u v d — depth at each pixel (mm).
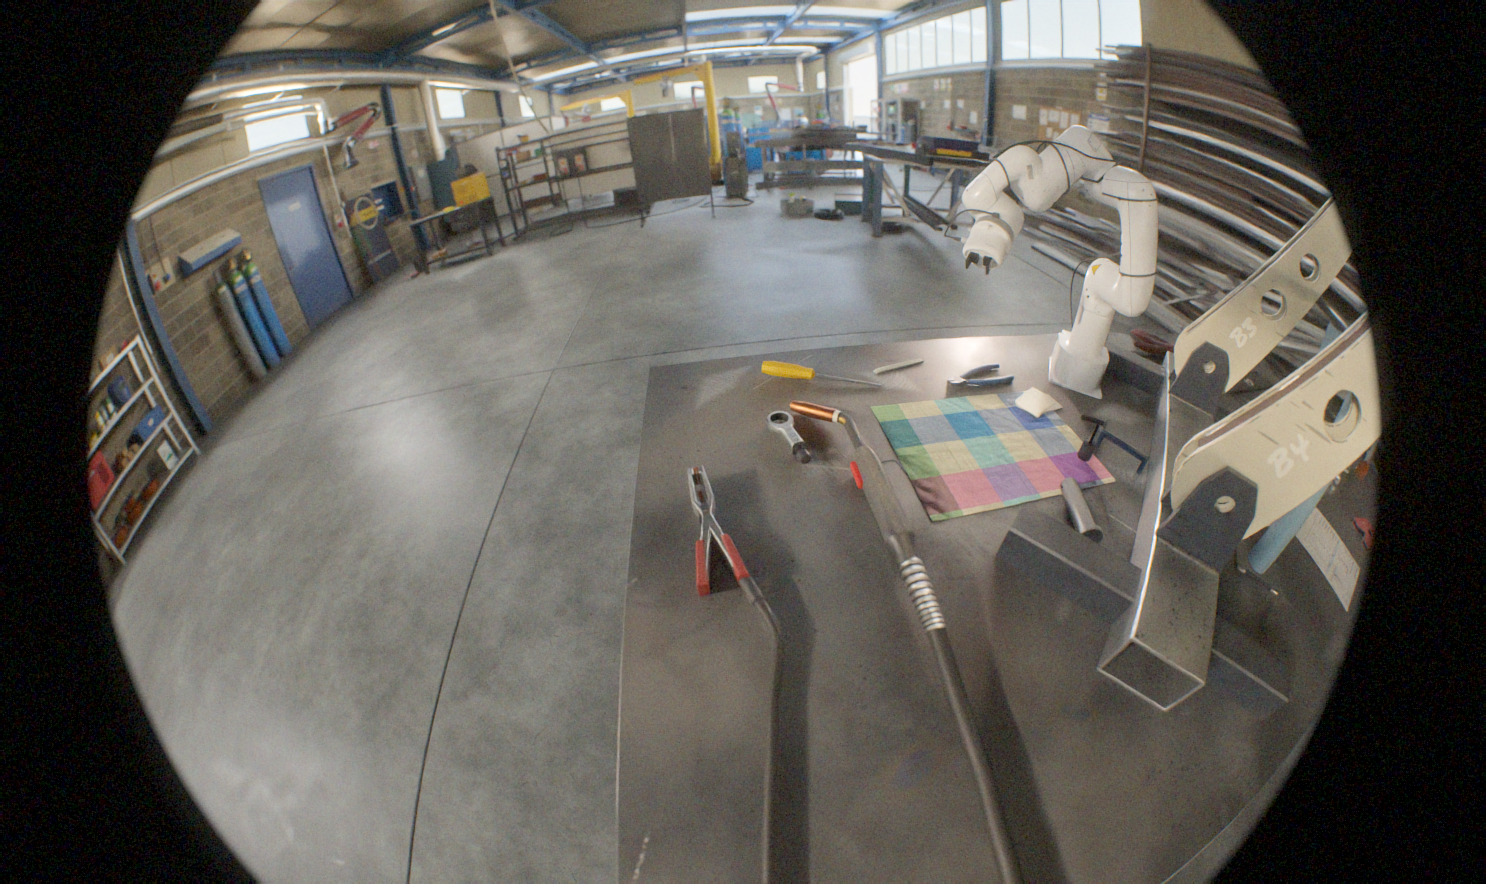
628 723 412
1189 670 278
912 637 462
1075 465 633
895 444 717
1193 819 195
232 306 3092
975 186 631
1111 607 406
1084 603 438
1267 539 365
